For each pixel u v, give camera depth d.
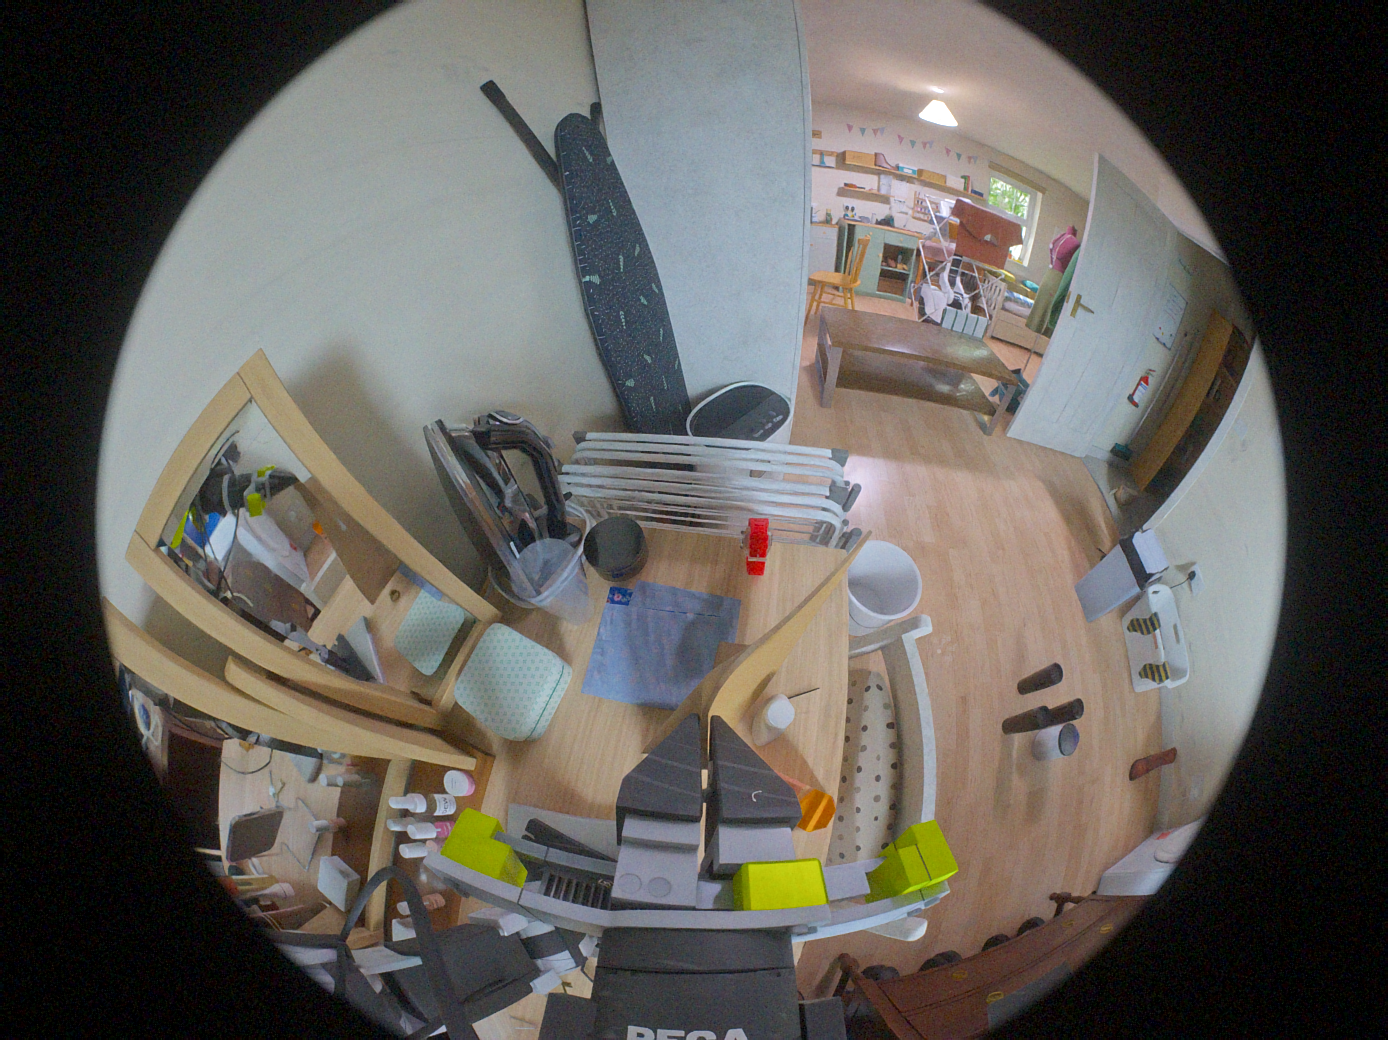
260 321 0.117
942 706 0.907
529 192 0.422
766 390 1.079
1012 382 1.359
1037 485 1.424
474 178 0.299
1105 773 0.469
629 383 0.737
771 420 1.002
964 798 0.687
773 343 0.989
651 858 0.068
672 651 0.421
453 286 0.360
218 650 0.098
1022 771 0.667
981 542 1.268
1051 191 1.310
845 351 2.037
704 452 0.589
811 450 0.564
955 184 1.917
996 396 1.967
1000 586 1.127
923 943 0.363
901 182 2.272
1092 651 0.825
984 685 0.910
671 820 0.079
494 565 0.460
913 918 0.168
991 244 1.299
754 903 0.050
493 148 0.295
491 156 0.302
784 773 0.321
